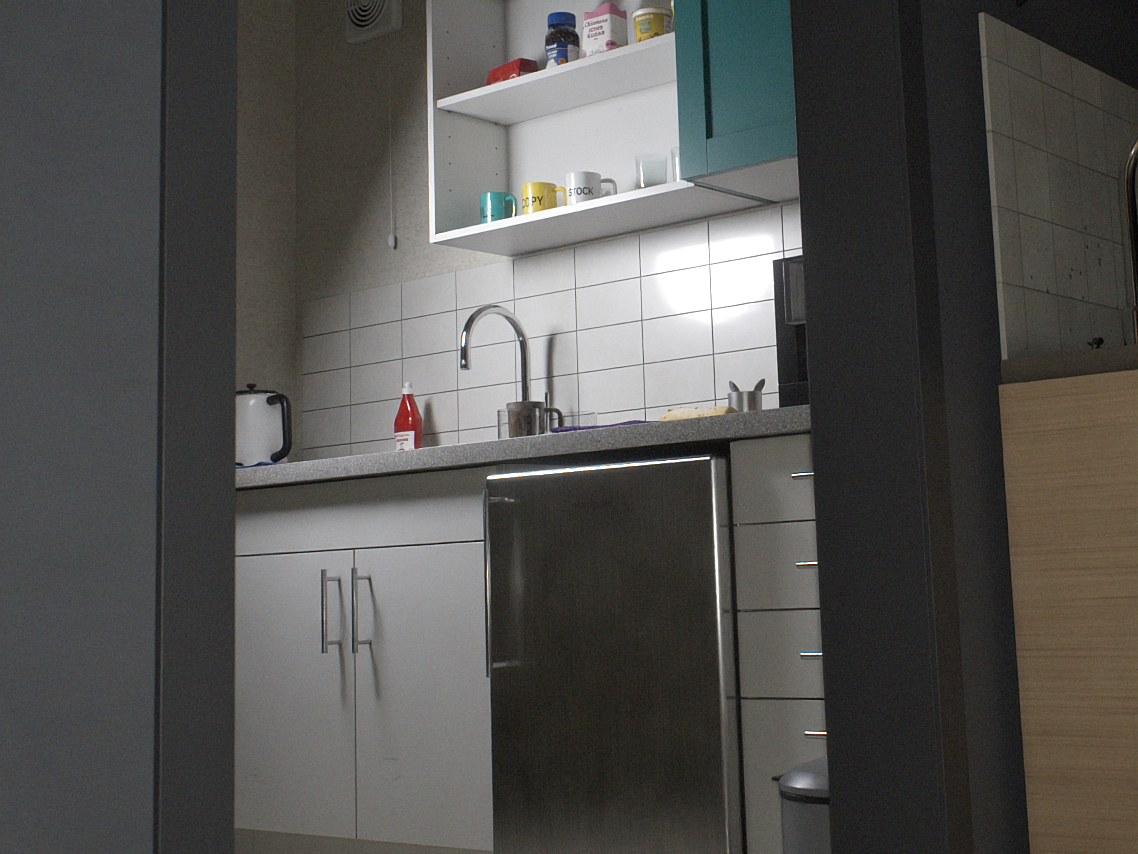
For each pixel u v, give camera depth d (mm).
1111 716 1920
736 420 2729
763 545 2721
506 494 3026
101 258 1087
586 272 3795
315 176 4426
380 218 4253
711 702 2704
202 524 1115
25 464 1026
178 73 1145
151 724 1074
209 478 1124
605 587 2863
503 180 3944
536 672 2940
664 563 2790
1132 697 1907
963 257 2072
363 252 4280
